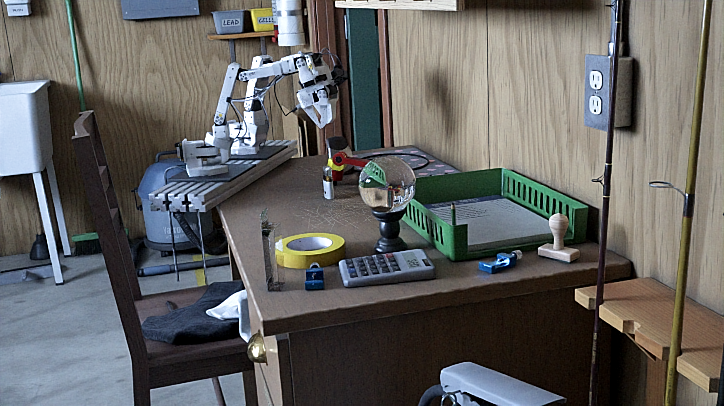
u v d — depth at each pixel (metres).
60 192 3.951
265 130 2.055
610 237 1.318
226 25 3.816
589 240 1.369
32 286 3.502
